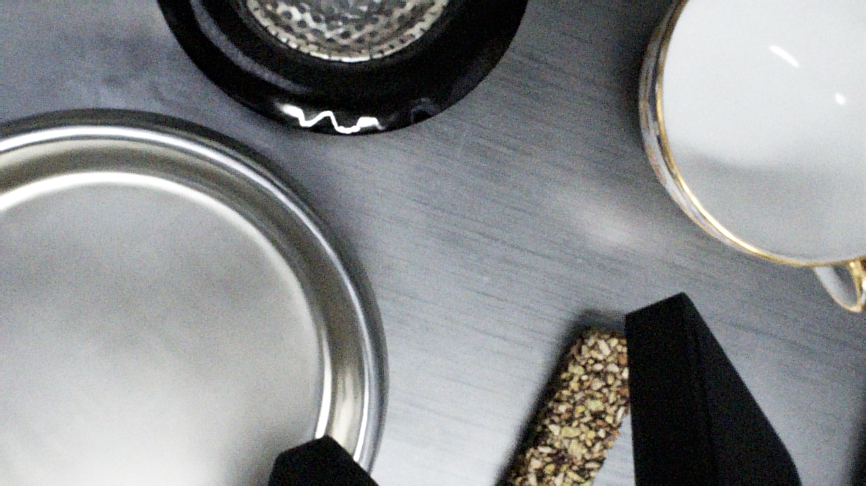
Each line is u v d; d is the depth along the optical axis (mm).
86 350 290
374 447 283
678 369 62
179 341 294
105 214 289
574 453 331
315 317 301
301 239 285
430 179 334
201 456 297
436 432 337
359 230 330
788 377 361
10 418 287
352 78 294
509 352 342
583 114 343
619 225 347
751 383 359
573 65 341
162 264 293
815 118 350
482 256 338
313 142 326
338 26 325
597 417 333
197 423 296
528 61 338
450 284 337
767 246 318
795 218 337
